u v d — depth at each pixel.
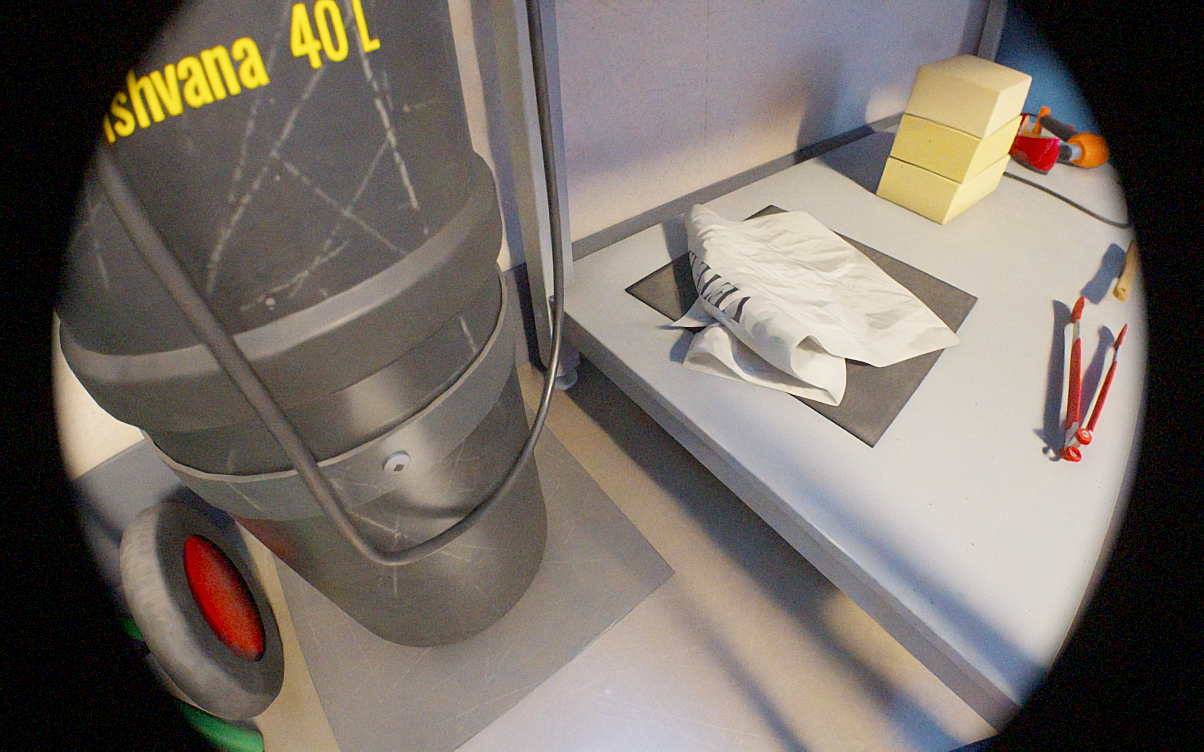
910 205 0.669
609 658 0.420
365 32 0.135
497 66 0.442
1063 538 0.312
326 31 0.124
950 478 0.358
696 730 0.376
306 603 0.445
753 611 0.446
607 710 0.389
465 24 0.402
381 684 0.396
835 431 0.396
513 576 0.395
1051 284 0.544
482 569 0.346
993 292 0.532
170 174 0.115
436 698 0.389
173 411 0.157
